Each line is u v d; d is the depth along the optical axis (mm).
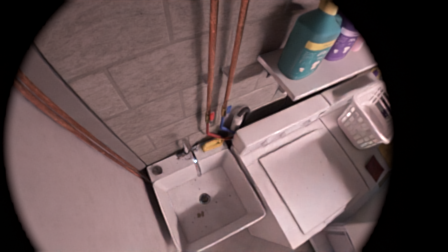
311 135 1103
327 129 1155
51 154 371
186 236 1216
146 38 424
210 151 1150
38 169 310
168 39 454
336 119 1174
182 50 504
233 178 1286
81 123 566
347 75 623
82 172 480
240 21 437
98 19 331
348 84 1116
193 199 1322
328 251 1384
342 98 1063
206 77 626
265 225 1140
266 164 1030
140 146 887
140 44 430
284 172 1007
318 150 1058
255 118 1272
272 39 621
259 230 1325
